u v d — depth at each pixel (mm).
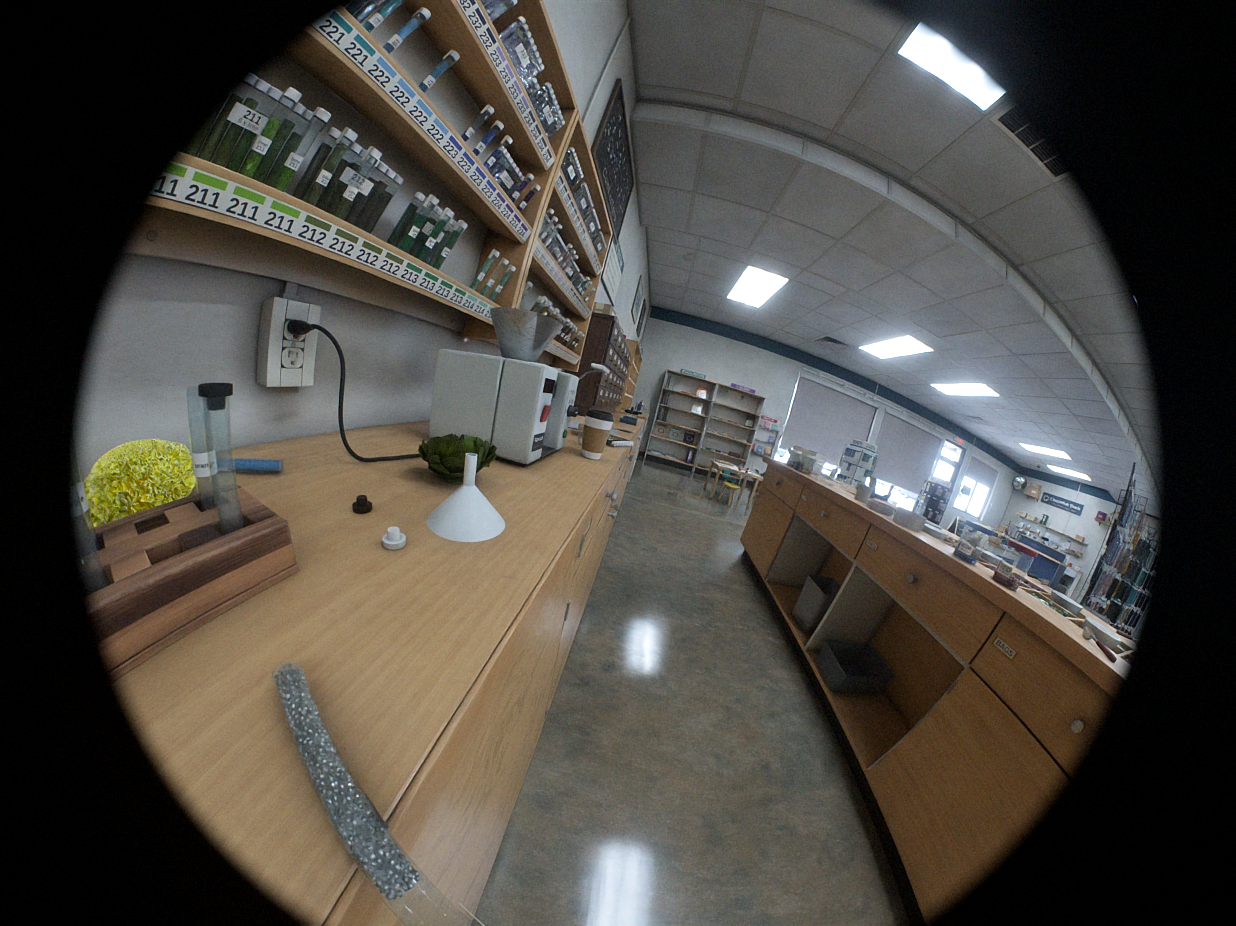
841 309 2978
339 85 116
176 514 78
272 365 245
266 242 182
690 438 5831
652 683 1066
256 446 263
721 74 777
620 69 748
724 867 415
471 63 227
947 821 246
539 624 323
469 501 256
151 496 77
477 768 178
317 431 377
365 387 458
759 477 3961
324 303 315
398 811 56
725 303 4219
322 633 110
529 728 435
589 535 667
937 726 444
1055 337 927
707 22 489
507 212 487
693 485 4687
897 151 779
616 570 1858
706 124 1076
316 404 362
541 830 478
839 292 2631
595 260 1132
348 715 81
